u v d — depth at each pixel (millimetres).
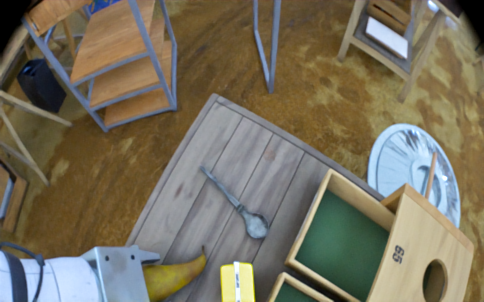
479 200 1198
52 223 1238
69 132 1383
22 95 1548
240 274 321
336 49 1470
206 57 1463
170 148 1317
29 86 1137
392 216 376
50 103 1320
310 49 1466
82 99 1049
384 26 1218
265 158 469
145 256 357
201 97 1387
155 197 457
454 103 1388
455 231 308
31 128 1429
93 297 223
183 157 474
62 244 1206
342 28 1528
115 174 1294
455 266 294
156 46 1190
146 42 886
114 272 271
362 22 1272
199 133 485
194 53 1476
